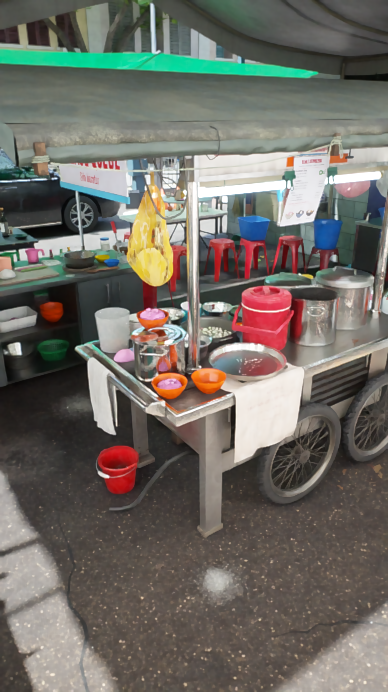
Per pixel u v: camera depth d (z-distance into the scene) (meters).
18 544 2.392
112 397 2.255
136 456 2.728
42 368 3.809
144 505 2.627
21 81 1.294
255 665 1.856
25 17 4.077
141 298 3.996
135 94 1.356
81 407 3.522
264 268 6.730
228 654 1.895
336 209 6.760
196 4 4.784
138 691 1.775
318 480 2.679
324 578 2.204
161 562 2.289
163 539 2.414
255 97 1.563
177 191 1.994
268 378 2.165
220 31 5.064
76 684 1.798
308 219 2.364
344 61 6.033
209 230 9.025
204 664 1.861
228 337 2.434
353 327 2.685
